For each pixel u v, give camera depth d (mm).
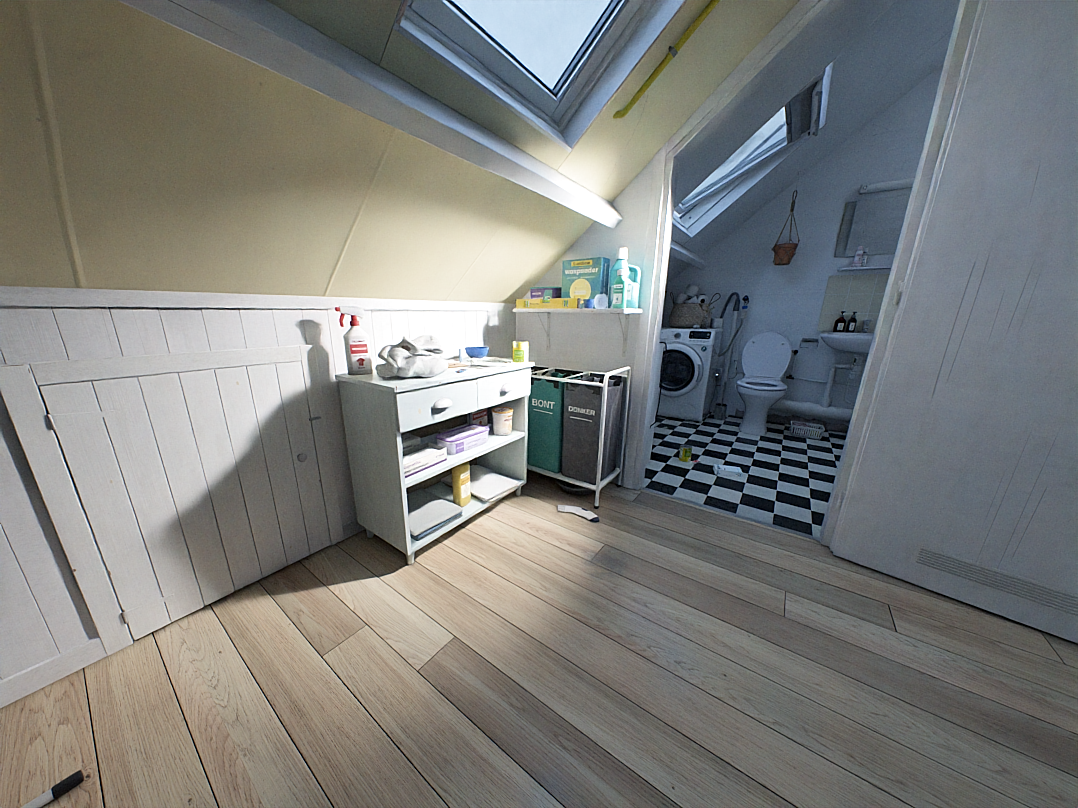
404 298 1614
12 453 848
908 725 873
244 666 1010
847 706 917
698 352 3154
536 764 797
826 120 2212
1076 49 907
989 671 1005
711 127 1535
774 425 3266
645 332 1821
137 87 639
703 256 3432
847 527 1441
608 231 1835
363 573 1379
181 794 737
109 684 953
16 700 908
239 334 1166
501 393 1633
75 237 786
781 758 809
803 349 3137
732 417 3509
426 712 900
